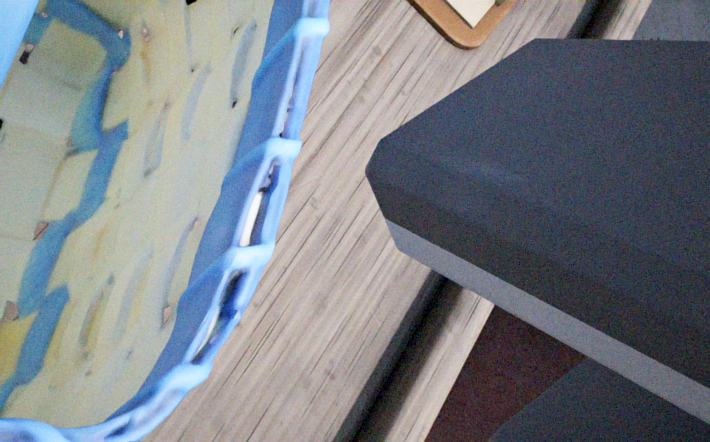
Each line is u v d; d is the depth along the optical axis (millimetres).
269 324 410
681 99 88
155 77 363
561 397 113
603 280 76
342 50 479
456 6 517
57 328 329
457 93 103
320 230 438
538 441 109
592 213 79
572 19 562
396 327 437
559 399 113
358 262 440
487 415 1596
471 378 1608
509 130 94
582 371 115
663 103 88
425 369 414
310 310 421
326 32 299
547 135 91
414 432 399
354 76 477
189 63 349
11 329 346
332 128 460
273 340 408
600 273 76
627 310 74
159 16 367
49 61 393
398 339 435
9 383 331
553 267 80
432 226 95
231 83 313
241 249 262
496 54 525
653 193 78
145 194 324
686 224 74
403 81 490
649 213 77
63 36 389
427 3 511
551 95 96
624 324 76
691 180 78
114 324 296
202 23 350
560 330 84
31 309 345
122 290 301
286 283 421
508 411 1617
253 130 288
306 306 421
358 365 422
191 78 343
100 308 315
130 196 338
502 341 1662
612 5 565
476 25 521
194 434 380
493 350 1647
